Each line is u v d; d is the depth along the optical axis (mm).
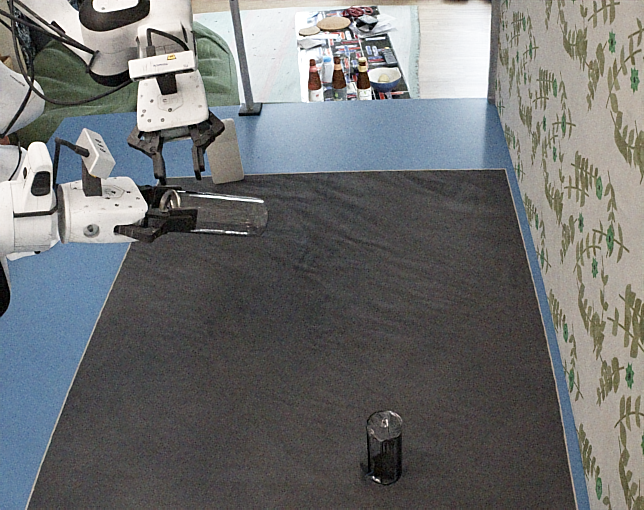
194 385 1141
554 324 1172
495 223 1409
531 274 1281
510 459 977
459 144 1656
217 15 4799
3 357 1220
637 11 693
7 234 727
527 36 1325
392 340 1185
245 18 4691
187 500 968
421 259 1342
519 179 1494
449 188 1516
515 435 1009
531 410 1042
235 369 1163
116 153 1765
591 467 907
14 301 1342
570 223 1056
